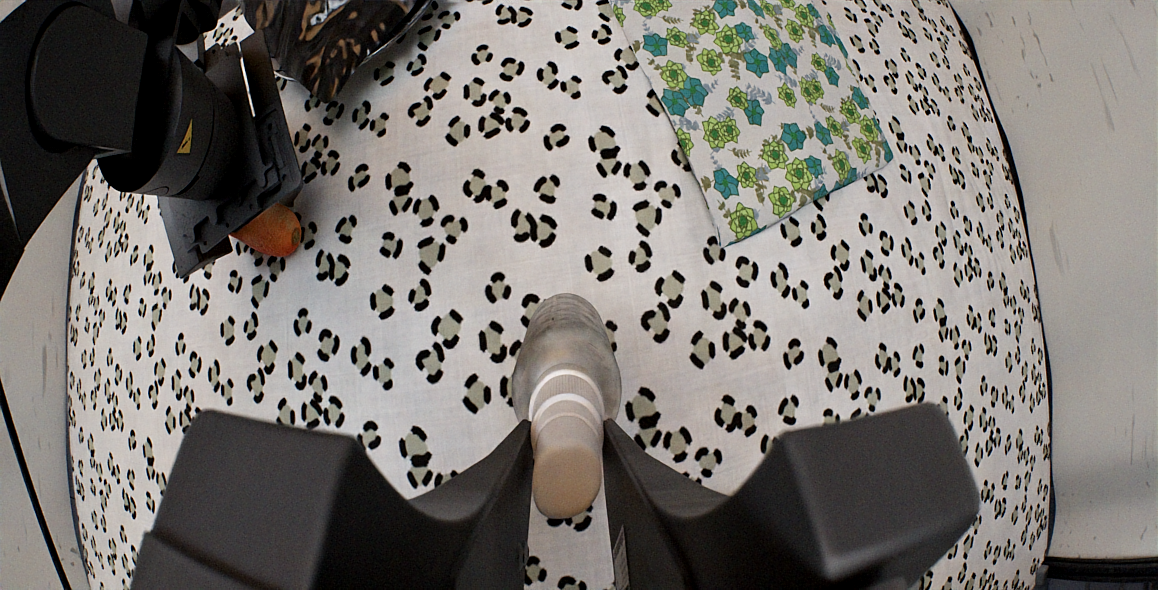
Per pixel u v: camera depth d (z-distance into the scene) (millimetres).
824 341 321
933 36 416
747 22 352
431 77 342
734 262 328
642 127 344
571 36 357
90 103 62
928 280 341
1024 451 314
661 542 61
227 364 282
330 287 303
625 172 336
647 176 336
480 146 332
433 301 307
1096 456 223
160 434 260
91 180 296
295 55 287
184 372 275
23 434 139
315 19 294
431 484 282
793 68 358
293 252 305
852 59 383
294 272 302
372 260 309
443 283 310
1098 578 158
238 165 207
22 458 59
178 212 187
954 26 431
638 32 354
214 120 158
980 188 374
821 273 332
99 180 298
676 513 60
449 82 341
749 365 314
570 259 320
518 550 100
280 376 286
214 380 278
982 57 416
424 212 319
